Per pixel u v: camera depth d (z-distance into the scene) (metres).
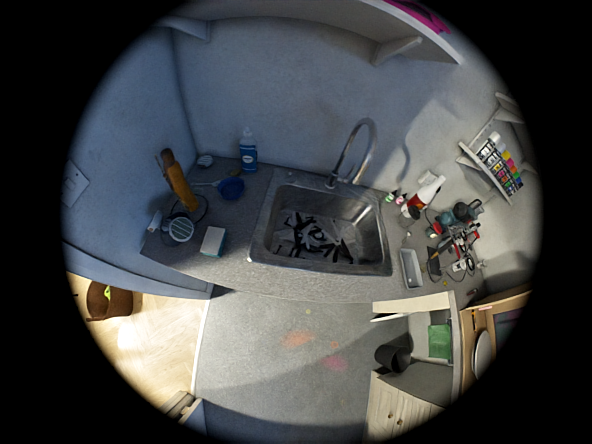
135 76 0.151
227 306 0.972
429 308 0.574
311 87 0.377
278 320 0.999
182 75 0.301
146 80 0.193
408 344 0.951
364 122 0.338
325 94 0.393
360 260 0.639
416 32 0.093
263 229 0.468
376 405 0.476
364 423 0.441
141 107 0.226
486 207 0.610
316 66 0.318
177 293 0.555
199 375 0.566
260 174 0.614
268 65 0.319
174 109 0.366
